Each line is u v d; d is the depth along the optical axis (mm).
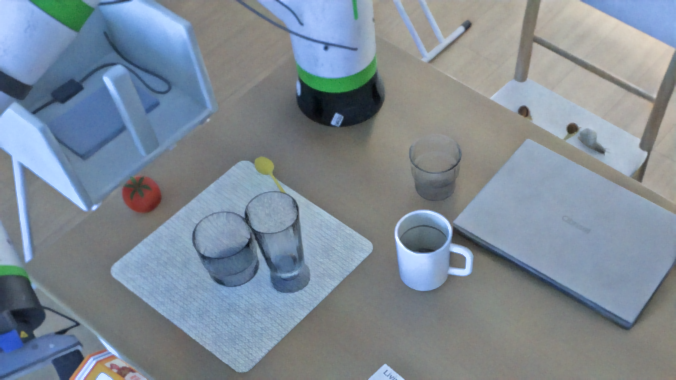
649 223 1201
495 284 1171
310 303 1147
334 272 1174
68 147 1527
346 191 1251
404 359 1109
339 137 1305
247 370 1093
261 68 2431
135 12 1496
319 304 1150
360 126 1318
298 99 1322
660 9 1456
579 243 1181
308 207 1231
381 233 1213
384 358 1109
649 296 1138
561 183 1236
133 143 1545
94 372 945
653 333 1136
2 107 892
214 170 1267
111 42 1641
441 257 1099
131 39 1593
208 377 1090
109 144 1542
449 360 1109
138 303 1145
